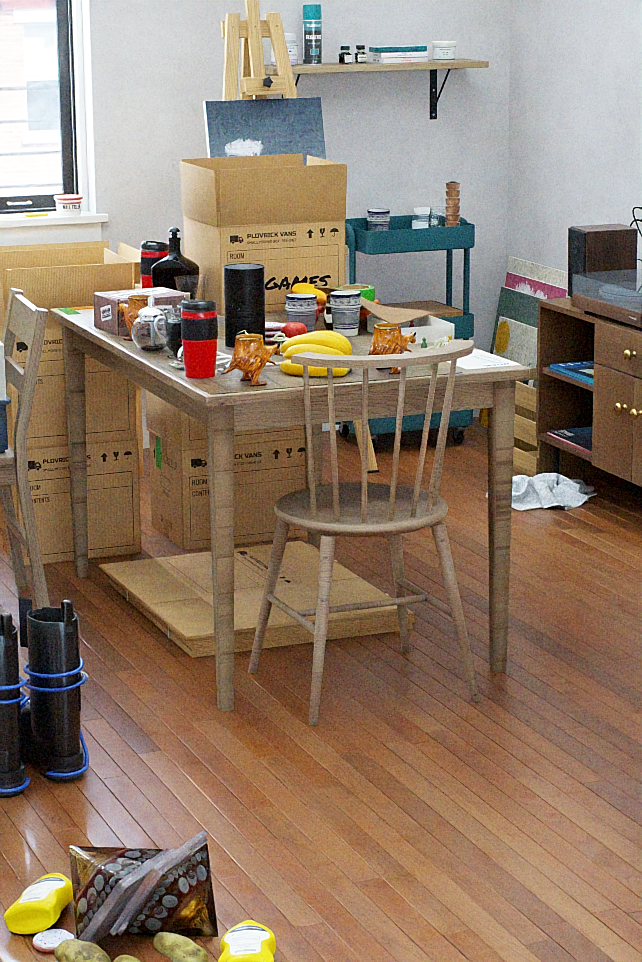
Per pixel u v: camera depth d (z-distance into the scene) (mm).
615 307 6631
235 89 7236
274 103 7265
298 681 5365
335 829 4479
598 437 6800
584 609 5916
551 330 7151
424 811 4567
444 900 4148
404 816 4542
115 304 5664
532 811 4563
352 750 4910
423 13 7853
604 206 7477
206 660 5525
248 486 6545
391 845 4398
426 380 5131
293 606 5758
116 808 4596
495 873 4265
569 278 7114
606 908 4110
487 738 4978
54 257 6552
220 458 5012
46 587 5819
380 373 5166
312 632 5089
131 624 5819
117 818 4544
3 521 6491
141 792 4684
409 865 4304
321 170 5974
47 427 6299
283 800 4631
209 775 4772
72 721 4725
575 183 7649
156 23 7504
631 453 6620
